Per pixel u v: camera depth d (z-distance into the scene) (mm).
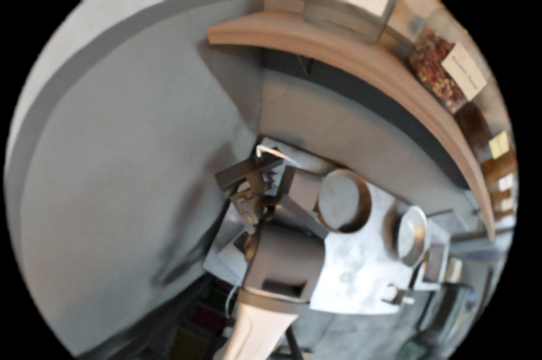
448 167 224
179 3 52
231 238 495
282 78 343
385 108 263
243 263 456
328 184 555
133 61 65
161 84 113
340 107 347
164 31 69
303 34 76
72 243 52
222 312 430
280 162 257
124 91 76
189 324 262
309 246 122
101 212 93
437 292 686
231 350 82
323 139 511
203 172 307
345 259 470
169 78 118
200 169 290
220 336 158
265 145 610
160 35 69
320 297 423
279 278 112
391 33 94
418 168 339
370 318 906
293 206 158
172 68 112
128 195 131
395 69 76
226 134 337
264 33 85
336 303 410
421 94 68
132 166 126
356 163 535
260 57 285
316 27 94
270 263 112
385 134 333
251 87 336
